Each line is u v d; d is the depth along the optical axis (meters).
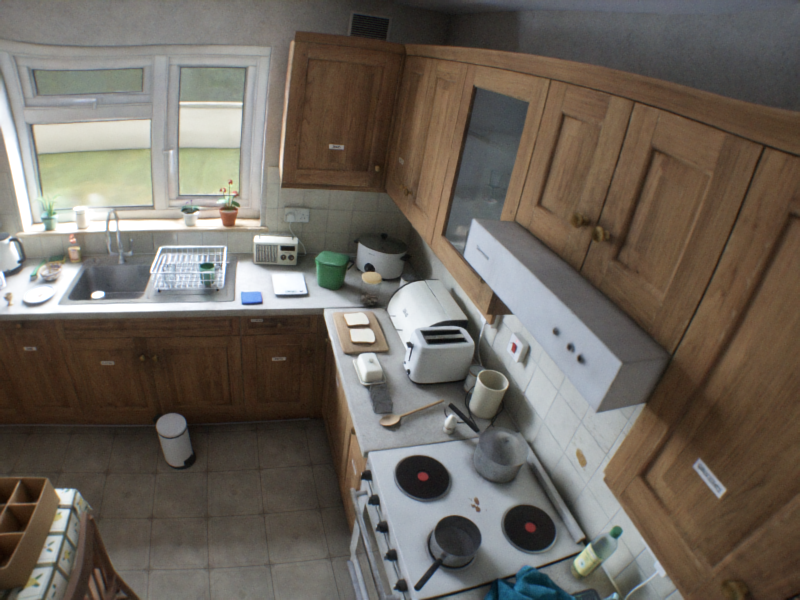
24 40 1.596
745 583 0.511
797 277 0.468
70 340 1.915
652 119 0.700
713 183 0.592
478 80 1.315
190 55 2.010
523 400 1.670
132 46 1.871
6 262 1.908
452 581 1.110
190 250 2.478
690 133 0.623
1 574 0.898
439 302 2.087
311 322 2.292
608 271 0.847
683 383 0.666
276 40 2.001
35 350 1.873
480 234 1.094
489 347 1.920
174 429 2.134
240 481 2.260
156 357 2.097
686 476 0.643
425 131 1.751
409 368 1.841
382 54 1.916
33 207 2.119
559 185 0.985
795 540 0.457
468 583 1.109
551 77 0.970
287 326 2.270
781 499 0.481
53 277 1.965
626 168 0.779
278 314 2.163
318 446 2.584
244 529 2.015
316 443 2.601
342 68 1.907
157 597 1.588
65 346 1.922
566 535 1.280
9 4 1.522
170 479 2.157
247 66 2.170
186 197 2.467
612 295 0.838
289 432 2.635
